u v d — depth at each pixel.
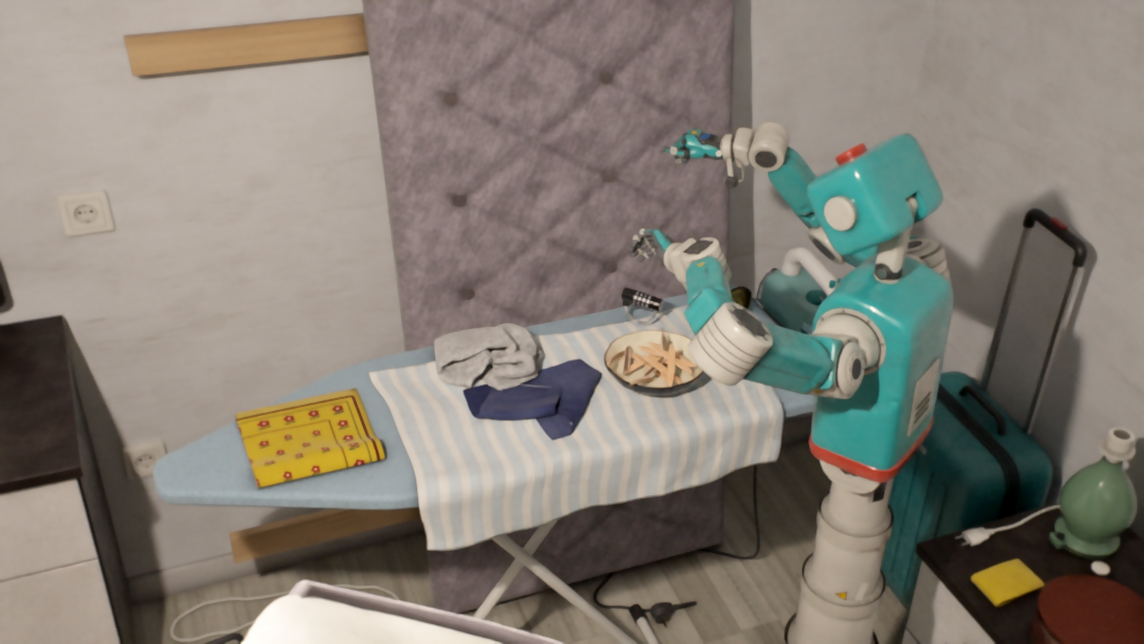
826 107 2.918
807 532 3.243
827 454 1.965
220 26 2.332
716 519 3.108
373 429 2.150
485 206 2.536
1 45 2.230
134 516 2.873
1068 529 2.485
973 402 2.794
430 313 2.590
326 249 2.661
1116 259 2.491
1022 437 2.705
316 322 2.753
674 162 2.651
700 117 2.619
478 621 0.714
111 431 2.728
